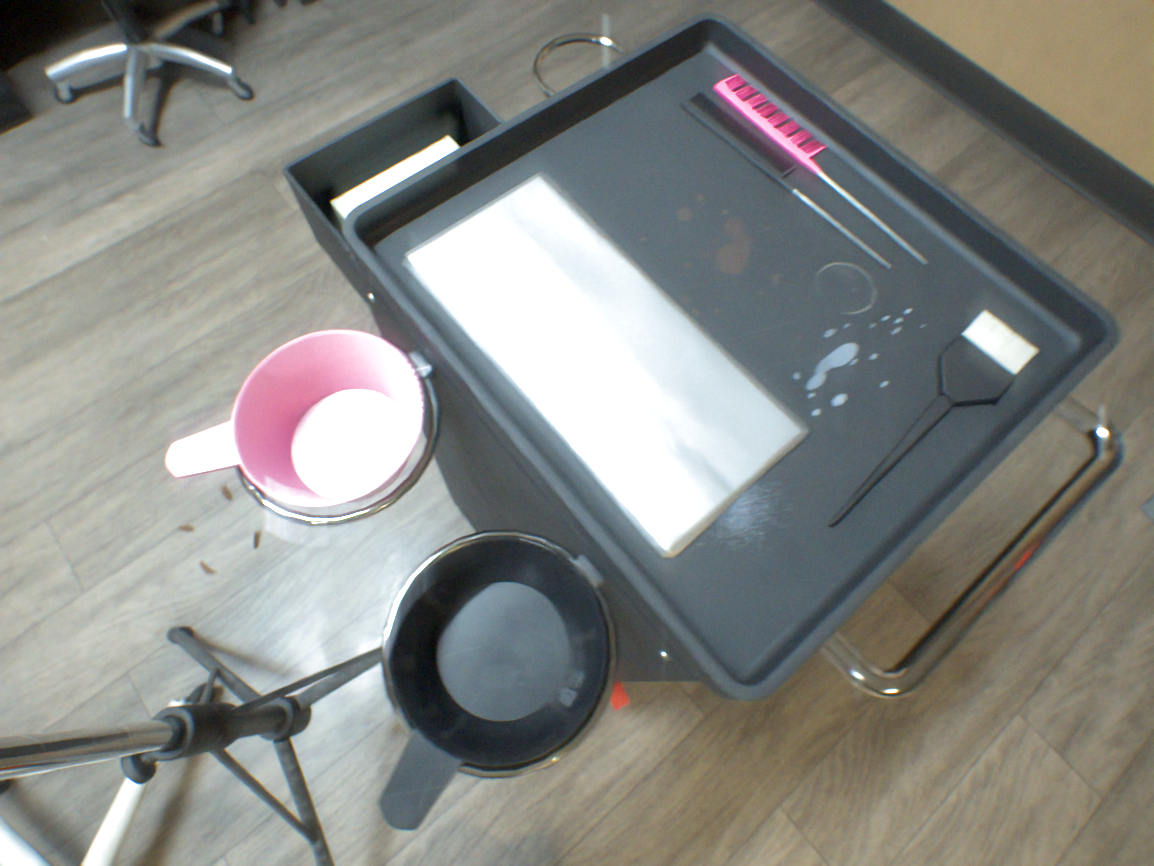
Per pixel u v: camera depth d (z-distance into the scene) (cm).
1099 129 149.4
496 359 41.6
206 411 129.0
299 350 44.0
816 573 37.3
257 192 151.0
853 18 178.9
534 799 104.4
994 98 162.6
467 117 57.4
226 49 169.2
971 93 166.1
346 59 169.2
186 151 155.2
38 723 106.2
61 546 117.6
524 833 102.5
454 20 176.5
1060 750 109.9
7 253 142.0
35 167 151.7
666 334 42.8
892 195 48.6
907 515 38.7
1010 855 103.6
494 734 37.5
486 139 46.2
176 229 146.1
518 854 101.3
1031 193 158.9
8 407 127.8
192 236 145.5
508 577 42.5
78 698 107.8
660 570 37.1
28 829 100.4
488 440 44.0
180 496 122.0
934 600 119.2
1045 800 106.9
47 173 151.1
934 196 46.3
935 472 40.0
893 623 117.3
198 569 116.8
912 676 33.4
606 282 44.2
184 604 114.3
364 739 107.0
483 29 175.5
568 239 45.5
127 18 146.7
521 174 48.2
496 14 178.0
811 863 102.2
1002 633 117.2
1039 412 39.1
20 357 132.2
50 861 98.9
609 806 104.4
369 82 166.2
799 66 173.9
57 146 154.4
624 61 49.8
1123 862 103.7
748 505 38.8
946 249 46.8
